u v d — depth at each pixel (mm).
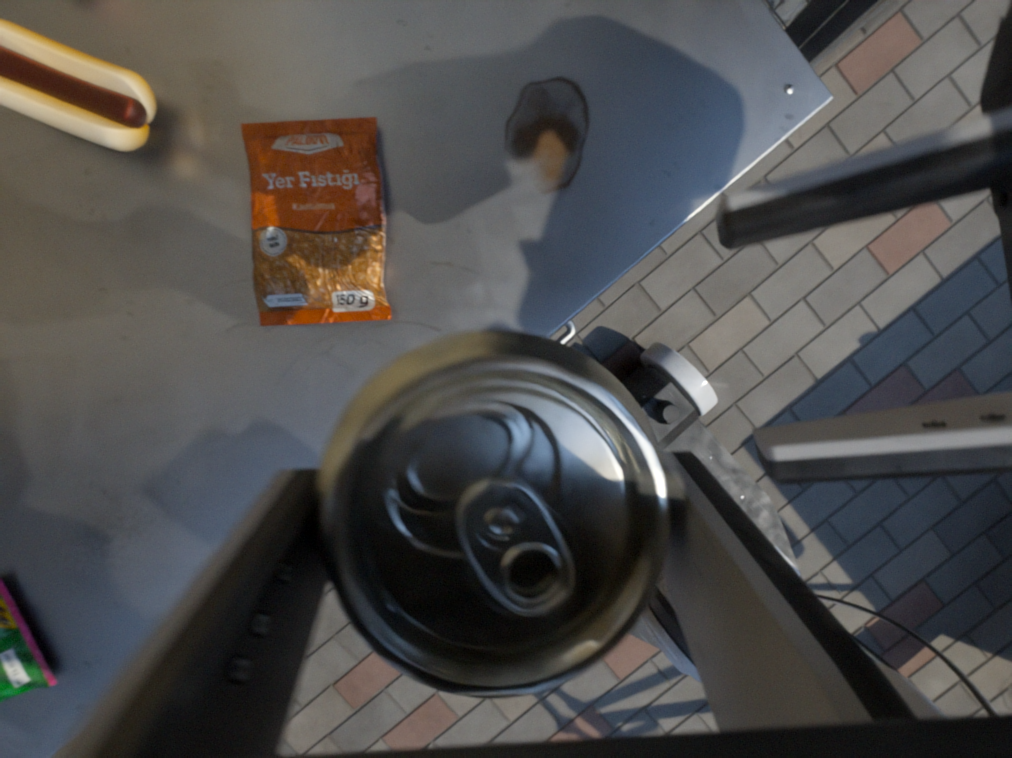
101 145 420
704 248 1220
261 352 436
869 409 1257
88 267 429
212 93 418
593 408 84
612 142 424
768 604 60
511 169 425
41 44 374
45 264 428
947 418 98
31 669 449
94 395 438
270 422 442
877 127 1199
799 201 96
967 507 1281
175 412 440
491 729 1321
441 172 425
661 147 425
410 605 82
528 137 422
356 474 79
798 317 1236
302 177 400
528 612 83
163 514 448
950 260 1227
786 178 96
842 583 1296
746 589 64
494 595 82
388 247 430
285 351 436
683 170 426
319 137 406
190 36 414
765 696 61
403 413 81
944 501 1279
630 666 1310
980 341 1245
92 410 439
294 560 80
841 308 1235
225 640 60
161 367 437
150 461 444
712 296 1230
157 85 417
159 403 439
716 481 87
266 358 437
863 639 1309
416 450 82
